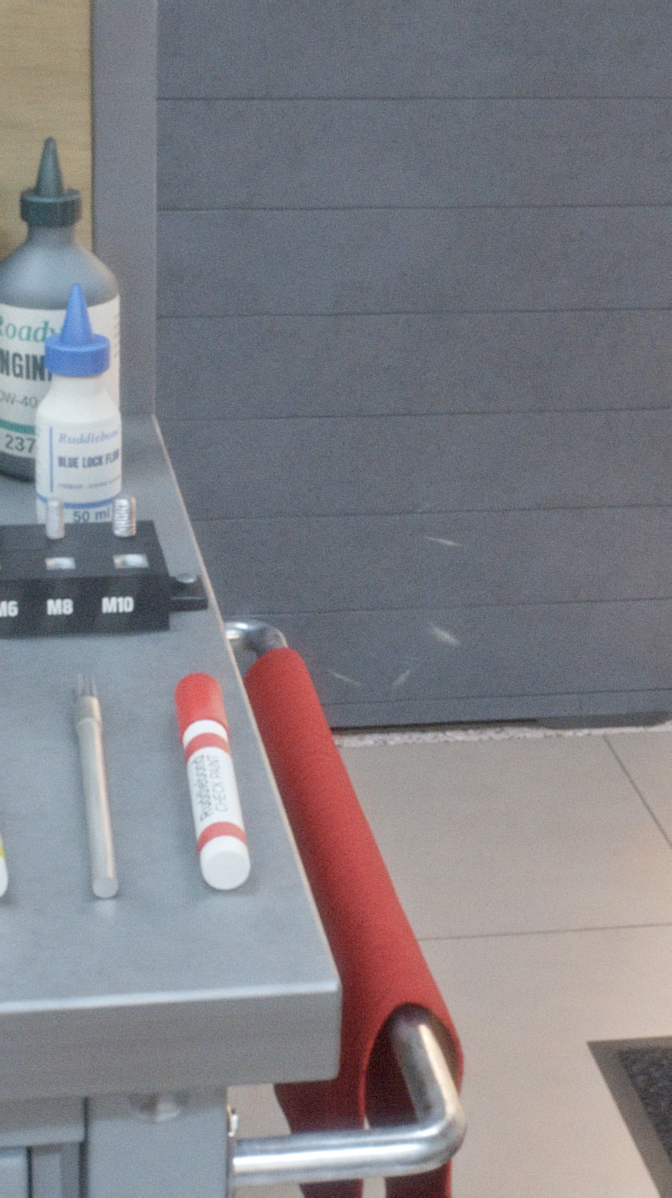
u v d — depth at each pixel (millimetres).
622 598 2932
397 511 2837
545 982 2455
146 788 860
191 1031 744
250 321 2718
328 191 2677
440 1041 948
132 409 1233
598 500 2876
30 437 1127
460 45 2640
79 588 974
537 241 2740
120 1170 795
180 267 2681
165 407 2740
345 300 2728
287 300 2716
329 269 2711
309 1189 1043
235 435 2767
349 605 2873
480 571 2886
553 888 2629
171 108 2612
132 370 1225
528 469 2846
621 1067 2315
